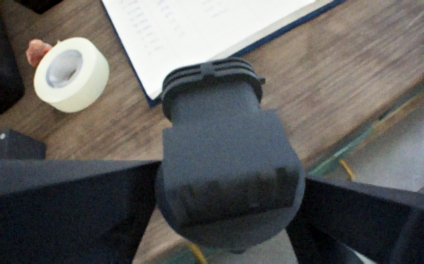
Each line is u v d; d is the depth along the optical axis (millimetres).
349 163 1021
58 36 233
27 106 213
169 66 182
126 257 52
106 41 217
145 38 194
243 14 182
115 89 199
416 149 983
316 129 161
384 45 169
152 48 190
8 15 263
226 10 186
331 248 52
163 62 184
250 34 177
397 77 161
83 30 228
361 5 182
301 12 180
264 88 176
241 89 60
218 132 51
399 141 1006
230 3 187
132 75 200
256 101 59
